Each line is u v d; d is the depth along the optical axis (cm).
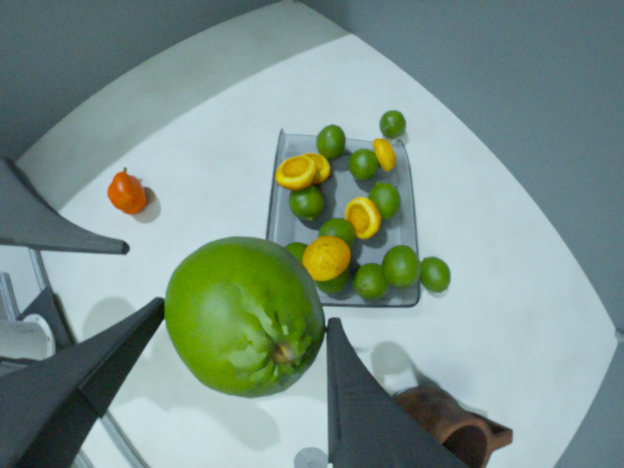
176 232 46.6
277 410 39.6
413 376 42.8
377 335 44.5
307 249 39.2
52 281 41.1
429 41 51.6
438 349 44.4
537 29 31.2
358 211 45.0
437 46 51.0
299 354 7.2
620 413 32.7
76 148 50.2
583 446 35.0
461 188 54.6
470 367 43.8
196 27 62.0
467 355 44.4
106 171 49.0
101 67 51.0
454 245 50.5
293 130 55.0
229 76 58.8
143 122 53.3
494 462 38.1
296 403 40.2
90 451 32.6
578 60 28.8
